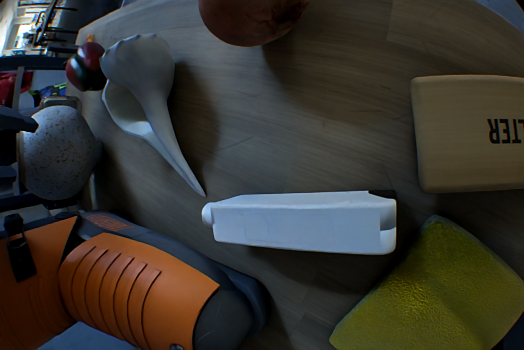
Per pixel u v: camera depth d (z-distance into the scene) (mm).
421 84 94
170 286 160
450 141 91
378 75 133
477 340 92
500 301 83
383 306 133
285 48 164
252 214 141
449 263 107
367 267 153
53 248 169
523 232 86
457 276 104
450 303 107
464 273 101
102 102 336
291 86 166
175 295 156
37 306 125
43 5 4186
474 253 98
